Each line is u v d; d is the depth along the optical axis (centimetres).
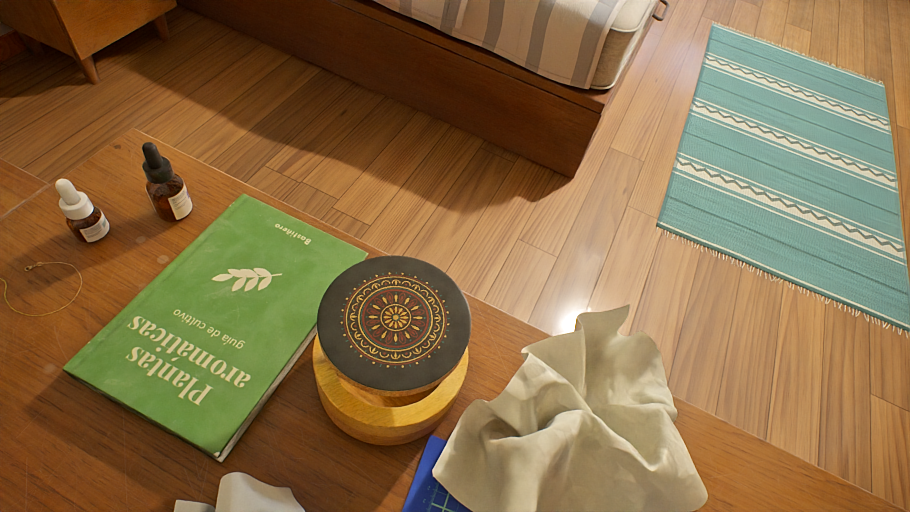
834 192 218.1
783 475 48.3
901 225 212.0
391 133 201.7
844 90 266.1
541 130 190.4
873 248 201.9
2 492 39.1
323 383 42.1
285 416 45.1
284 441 43.9
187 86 200.8
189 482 41.2
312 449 43.9
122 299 49.1
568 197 195.2
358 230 172.8
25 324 46.5
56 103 186.3
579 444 42.8
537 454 38.4
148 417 41.6
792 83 262.8
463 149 202.2
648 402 48.0
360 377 37.1
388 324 39.9
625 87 241.3
